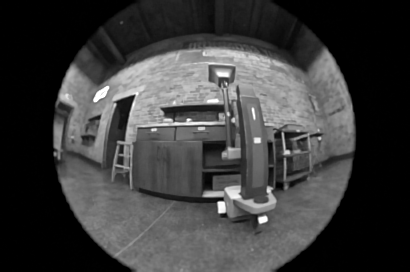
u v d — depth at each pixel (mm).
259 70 2013
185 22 2108
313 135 1045
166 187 970
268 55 2223
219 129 1085
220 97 1850
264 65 2068
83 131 2103
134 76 2289
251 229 411
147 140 1111
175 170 1010
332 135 1318
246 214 519
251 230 400
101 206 363
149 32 2217
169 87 2000
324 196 296
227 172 1396
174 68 2161
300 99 1764
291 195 715
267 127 1054
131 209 559
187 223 553
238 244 293
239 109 706
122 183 1165
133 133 1807
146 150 1080
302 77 1980
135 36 2130
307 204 388
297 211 387
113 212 390
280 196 805
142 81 2164
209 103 1565
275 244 190
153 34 2356
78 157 1568
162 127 1134
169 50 2478
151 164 1038
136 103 1987
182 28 2414
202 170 998
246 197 511
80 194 271
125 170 1632
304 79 1958
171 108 1672
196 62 2160
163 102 1913
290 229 245
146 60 2466
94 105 2324
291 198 649
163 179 995
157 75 2153
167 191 961
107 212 344
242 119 653
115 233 197
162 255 191
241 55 2189
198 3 1157
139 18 1219
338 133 1001
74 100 1374
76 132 1781
